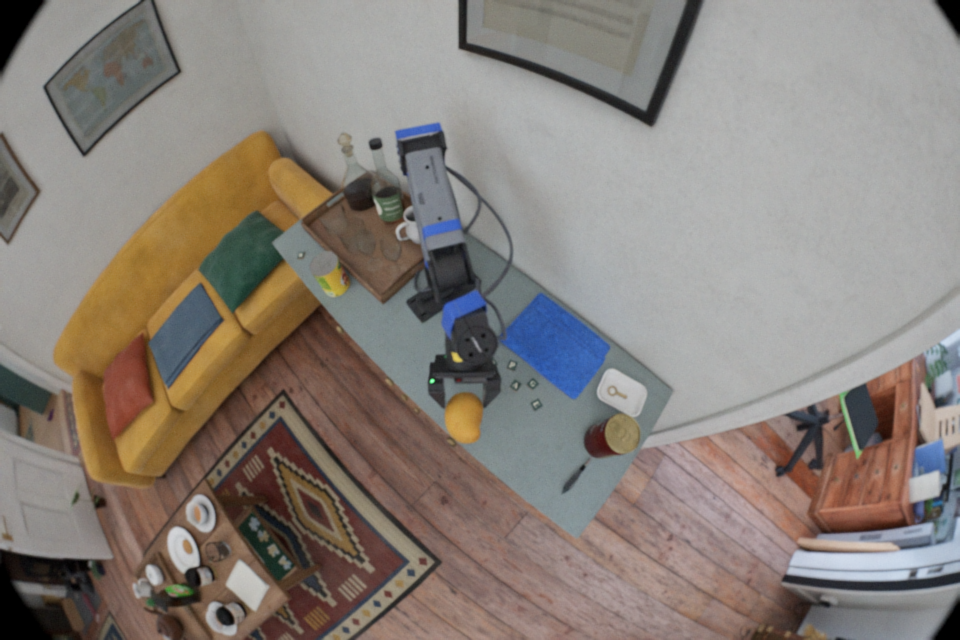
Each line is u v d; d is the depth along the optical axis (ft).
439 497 4.225
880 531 1.984
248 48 3.104
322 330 5.271
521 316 2.572
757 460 4.475
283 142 4.978
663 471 4.462
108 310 2.970
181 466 3.864
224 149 4.036
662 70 0.927
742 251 1.277
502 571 3.765
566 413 2.296
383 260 2.792
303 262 2.777
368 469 4.327
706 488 4.302
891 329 0.740
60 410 3.433
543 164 1.831
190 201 3.664
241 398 4.599
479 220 2.756
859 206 0.670
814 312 1.110
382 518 4.002
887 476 2.321
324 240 2.875
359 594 3.417
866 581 1.410
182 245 3.871
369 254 2.816
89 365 2.811
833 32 0.344
